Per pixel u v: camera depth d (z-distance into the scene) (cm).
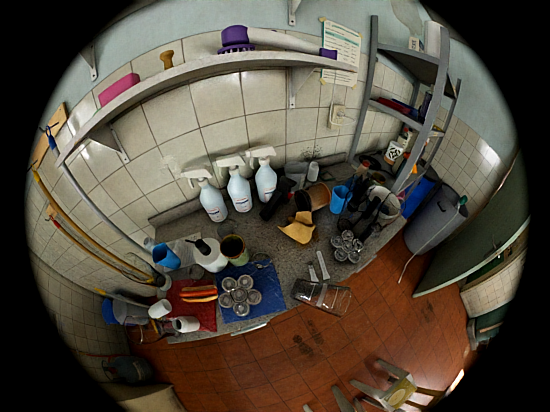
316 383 56.3
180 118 31.7
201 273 41.1
